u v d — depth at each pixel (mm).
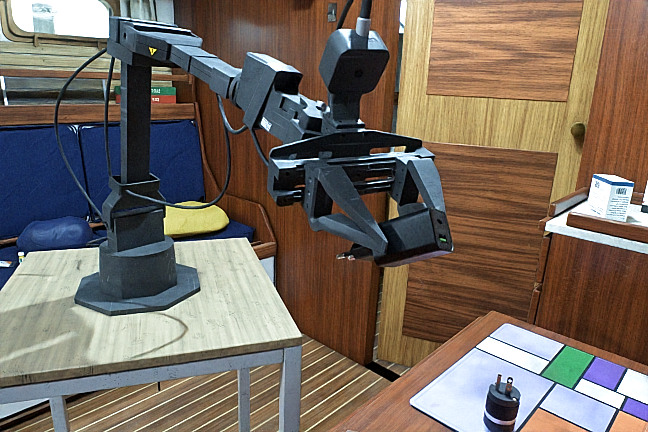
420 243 311
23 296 753
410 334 1817
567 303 911
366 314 1808
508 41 1435
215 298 780
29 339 630
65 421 1048
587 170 1175
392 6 1494
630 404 583
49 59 1999
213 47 2190
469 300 1693
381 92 1574
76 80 2093
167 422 1511
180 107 2283
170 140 2233
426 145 1611
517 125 1489
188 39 608
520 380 628
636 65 1059
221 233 2060
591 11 1335
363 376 1806
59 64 2034
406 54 1563
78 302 734
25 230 1634
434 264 1709
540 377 636
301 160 382
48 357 592
